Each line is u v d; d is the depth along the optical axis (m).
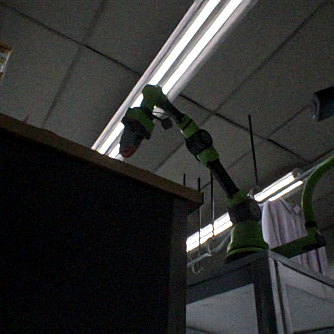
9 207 0.572
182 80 2.609
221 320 0.987
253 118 3.252
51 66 2.882
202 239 4.772
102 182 0.689
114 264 0.619
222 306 0.891
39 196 0.607
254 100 3.083
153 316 0.610
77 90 3.089
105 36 2.677
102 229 0.639
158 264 0.665
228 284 0.702
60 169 0.654
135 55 2.781
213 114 3.229
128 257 0.639
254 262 0.670
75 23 2.586
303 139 3.449
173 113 1.083
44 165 0.641
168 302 0.637
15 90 3.083
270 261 0.648
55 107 3.295
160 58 2.485
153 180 0.746
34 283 0.536
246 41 2.621
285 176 3.657
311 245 0.905
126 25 2.586
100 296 0.579
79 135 3.551
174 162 3.797
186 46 2.407
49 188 0.624
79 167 0.678
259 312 0.618
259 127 3.340
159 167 3.886
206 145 1.088
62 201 0.625
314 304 0.728
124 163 0.727
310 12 2.454
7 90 3.092
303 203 0.973
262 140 3.471
